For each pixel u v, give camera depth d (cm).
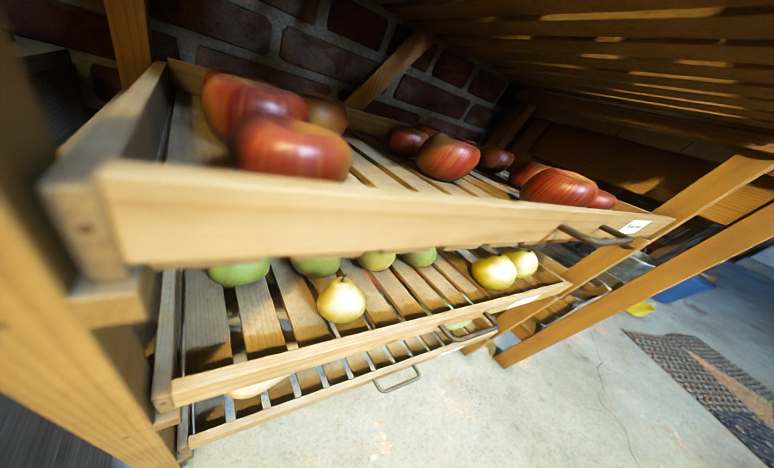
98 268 9.2
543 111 69.4
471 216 16.4
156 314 30.0
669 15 20.3
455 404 69.4
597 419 78.4
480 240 19.8
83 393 13.8
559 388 84.5
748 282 300.8
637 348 117.5
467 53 50.2
